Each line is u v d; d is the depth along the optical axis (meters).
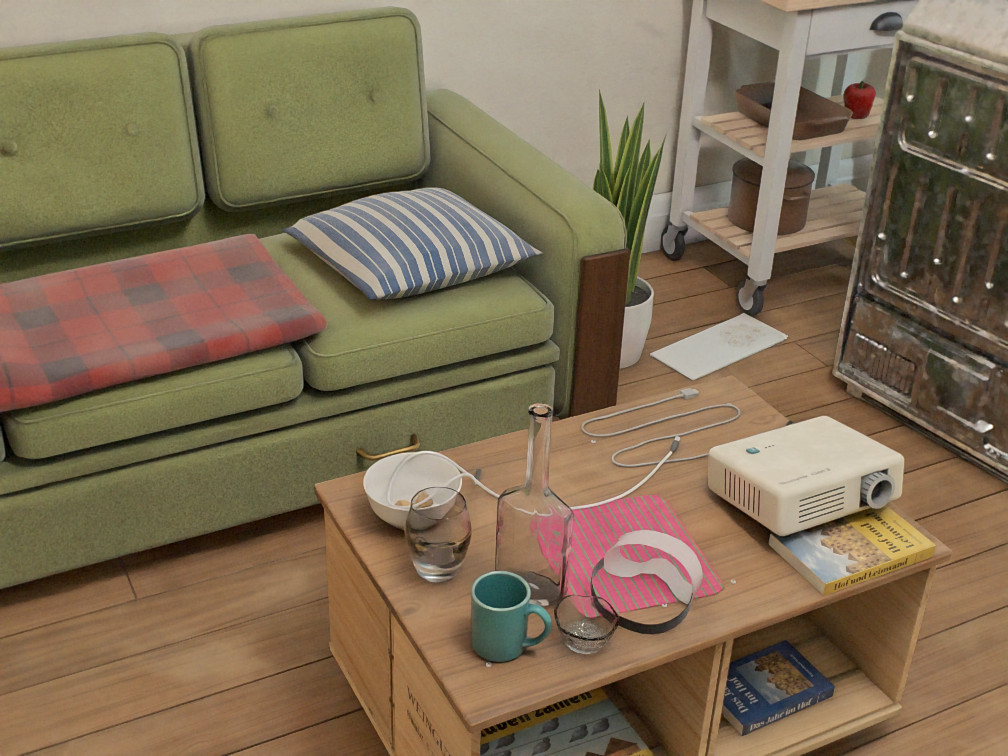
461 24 3.198
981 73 2.615
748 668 2.174
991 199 2.665
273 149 2.837
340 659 2.204
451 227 2.596
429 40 3.179
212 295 2.502
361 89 2.885
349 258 2.550
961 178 2.709
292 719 2.206
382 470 2.022
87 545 2.377
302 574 2.528
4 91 2.552
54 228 2.685
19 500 2.272
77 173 2.662
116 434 2.289
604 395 2.775
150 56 2.665
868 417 3.075
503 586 1.765
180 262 2.594
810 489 1.915
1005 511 2.774
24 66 2.563
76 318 2.408
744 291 3.457
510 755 1.963
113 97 2.641
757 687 2.137
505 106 3.369
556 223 2.612
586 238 2.576
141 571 2.520
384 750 2.154
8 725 2.175
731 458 2.006
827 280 3.684
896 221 2.879
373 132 2.929
